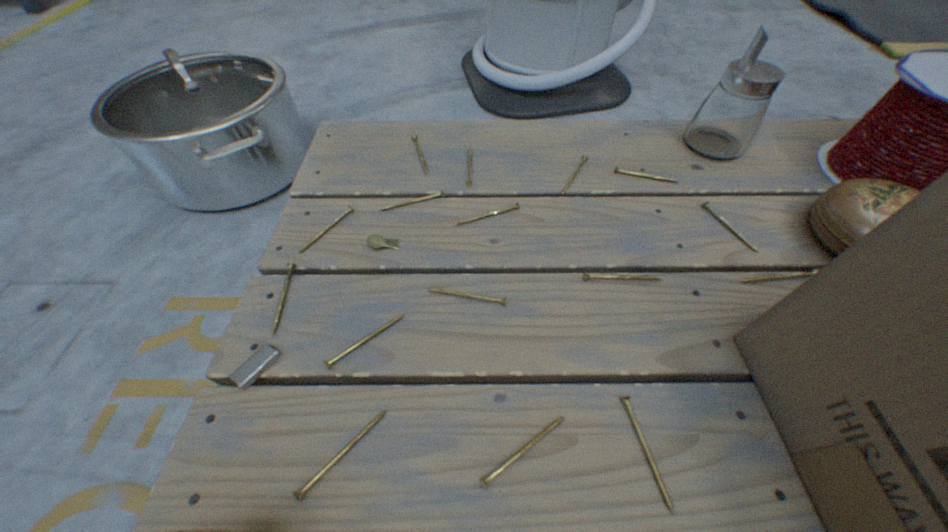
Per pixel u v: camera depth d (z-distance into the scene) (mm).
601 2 604
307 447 238
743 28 959
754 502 219
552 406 254
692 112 709
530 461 233
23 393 380
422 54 868
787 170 411
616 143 443
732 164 417
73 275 472
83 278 470
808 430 220
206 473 229
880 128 359
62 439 353
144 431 357
